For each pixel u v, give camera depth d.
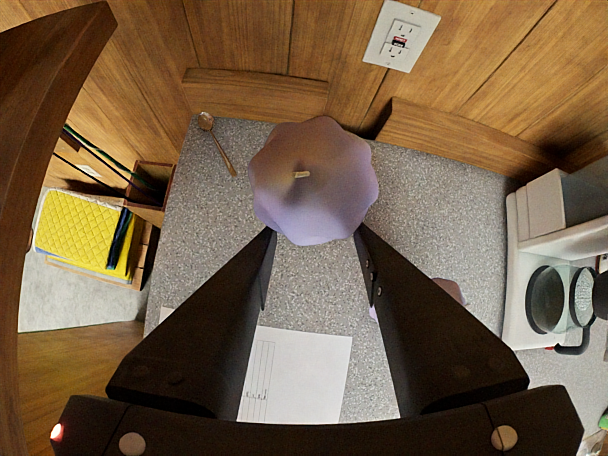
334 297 0.454
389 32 0.306
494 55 0.296
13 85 0.076
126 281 1.157
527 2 0.197
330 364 0.431
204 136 0.494
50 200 1.050
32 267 1.237
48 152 0.087
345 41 0.346
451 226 0.494
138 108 0.553
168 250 0.449
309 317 0.445
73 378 0.425
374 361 0.437
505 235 0.501
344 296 0.455
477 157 0.497
